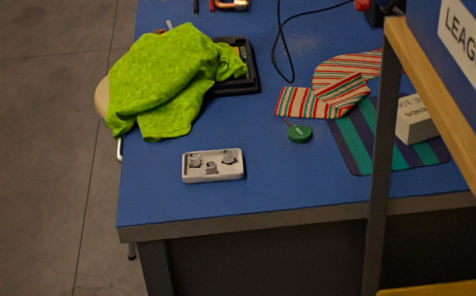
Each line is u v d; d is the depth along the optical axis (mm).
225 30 1309
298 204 893
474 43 511
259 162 970
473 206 978
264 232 973
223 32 1303
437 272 1065
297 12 1353
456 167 935
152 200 918
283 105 1079
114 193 2313
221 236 970
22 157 2512
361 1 1266
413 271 1058
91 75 2971
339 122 1034
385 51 732
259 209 890
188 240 969
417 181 916
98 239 2136
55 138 2598
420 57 639
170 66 1079
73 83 2925
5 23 3453
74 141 2575
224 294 1051
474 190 503
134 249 2040
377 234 913
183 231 897
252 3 1400
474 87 520
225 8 1368
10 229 2198
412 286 974
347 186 916
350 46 1228
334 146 990
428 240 1016
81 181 2376
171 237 902
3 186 2380
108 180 2372
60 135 2613
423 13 627
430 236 1010
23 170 2448
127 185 947
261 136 1021
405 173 931
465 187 900
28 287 1990
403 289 968
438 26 588
